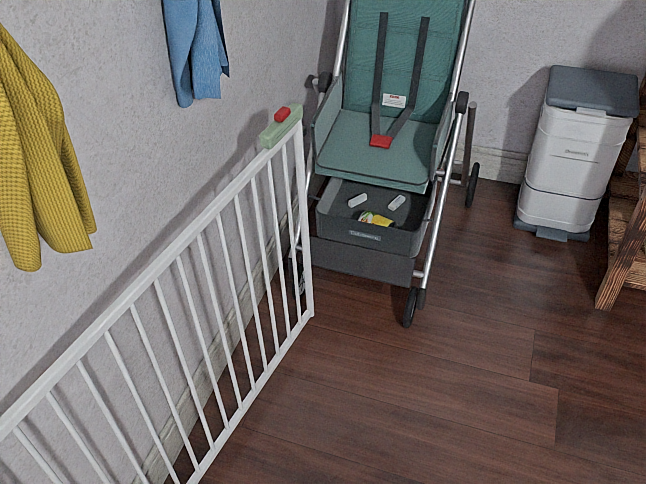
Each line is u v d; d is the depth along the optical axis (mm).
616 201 2014
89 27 939
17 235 830
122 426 1294
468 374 1720
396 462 1542
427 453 1556
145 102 1124
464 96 1674
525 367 1730
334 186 1987
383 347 1795
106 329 957
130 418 1320
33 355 974
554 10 1850
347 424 1622
